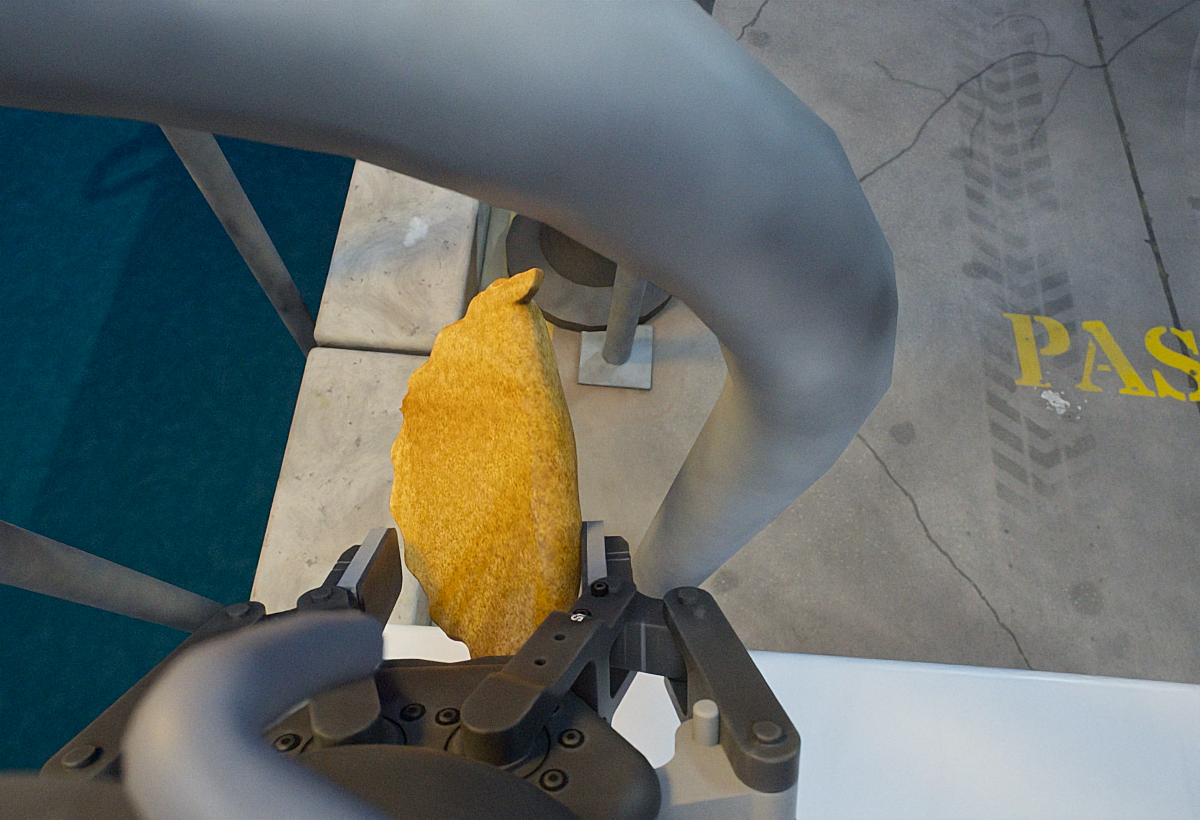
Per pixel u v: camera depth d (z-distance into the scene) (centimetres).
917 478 99.0
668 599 17.9
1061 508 98.6
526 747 13.2
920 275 111.9
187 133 65.9
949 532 96.4
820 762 32.9
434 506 22.7
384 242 94.2
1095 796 33.1
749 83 10.3
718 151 10.0
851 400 15.9
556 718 14.1
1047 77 130.2
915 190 118.4
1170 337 110.4
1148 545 97.4
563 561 20.8
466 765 9.9
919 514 97.1
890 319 14.3
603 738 13.6
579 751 13.3
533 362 21.7
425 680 15.4
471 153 9.4
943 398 104.0
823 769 32.8
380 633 5.6
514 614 20.9
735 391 18.1
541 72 8.8
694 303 12.8
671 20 9.3
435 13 8.3
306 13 8.0
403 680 15.4
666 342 104.7
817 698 34.0
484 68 8.6
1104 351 108.7
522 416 21.3
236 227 78.1
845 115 123.7
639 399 101.0
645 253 11.2
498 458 21.6
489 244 109.3
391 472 82.5
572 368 102.2
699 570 31.8
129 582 61.6
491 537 21.5
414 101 8.8
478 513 21.8
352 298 90.7
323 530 79.5
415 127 9.0
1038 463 101.0
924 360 106.2
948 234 115.3
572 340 103.9
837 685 34.2
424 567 22.8
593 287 102.2
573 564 21.2
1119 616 93.4
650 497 95.7
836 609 91.6
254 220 79.2
